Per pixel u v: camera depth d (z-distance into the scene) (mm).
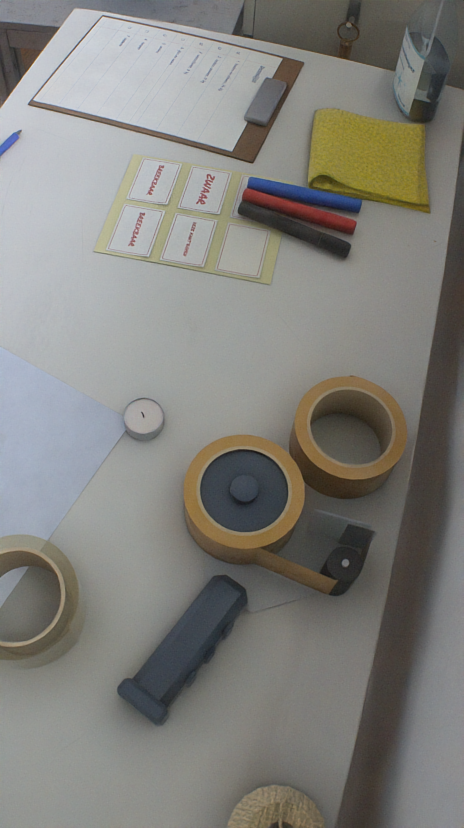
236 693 593
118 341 748
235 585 606
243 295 783
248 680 599
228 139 890
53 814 539
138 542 650
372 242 828
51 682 589
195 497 619
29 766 555
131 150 879
